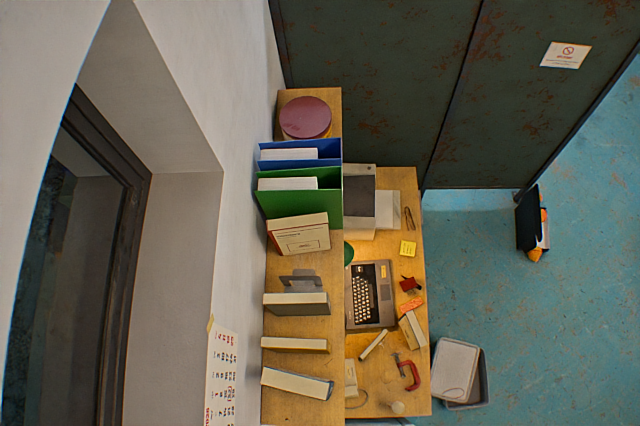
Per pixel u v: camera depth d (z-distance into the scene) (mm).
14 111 266
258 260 1203
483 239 2843
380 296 1963
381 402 1787
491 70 1669
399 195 2172
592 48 1474
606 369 2406
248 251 1080
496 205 2940
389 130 2136
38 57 288
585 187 2958
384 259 2035
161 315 753
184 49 626
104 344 667
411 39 1528
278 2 1350
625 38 1389
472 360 2386
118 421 657
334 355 1181
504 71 1668
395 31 1492
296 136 1377
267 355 1190
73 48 337
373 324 1911
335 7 1389
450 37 1506
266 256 1313
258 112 1226
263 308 1252
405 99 1889
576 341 2507
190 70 658
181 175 872
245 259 1045
